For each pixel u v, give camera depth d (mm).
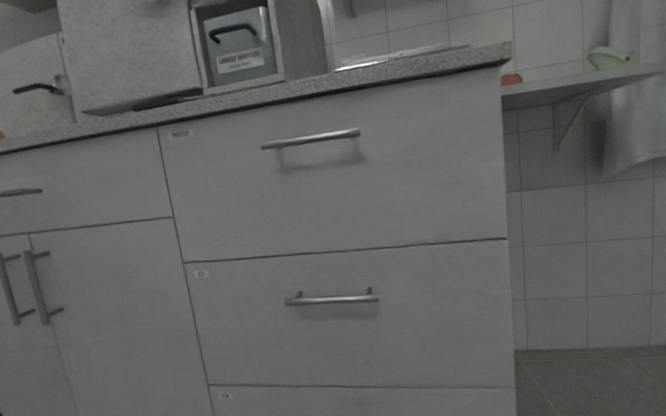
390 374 519
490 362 485
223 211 526
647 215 937
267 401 570
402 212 473
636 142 875
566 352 1023
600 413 775
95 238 582
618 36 835
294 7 615
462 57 415
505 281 462
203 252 545
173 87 530
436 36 963
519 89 683
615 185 940
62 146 563
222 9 518
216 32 472
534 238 1004
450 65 420
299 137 444
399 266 487
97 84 554
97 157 554
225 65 511
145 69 533
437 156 452
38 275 622
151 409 623
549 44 913
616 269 975
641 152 873
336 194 487
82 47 548
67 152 563
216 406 593
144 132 529
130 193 553
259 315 545
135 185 549
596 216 962
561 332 1034
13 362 676
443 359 498
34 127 788
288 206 504
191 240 546
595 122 924
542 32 912
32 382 675
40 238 606
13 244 621
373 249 494
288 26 552
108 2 527
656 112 846
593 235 972
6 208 610
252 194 512
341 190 485
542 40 915
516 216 1003
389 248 487
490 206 450
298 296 502
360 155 471
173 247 554
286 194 501
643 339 992
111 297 597
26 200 597
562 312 1024
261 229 519
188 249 550
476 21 937
